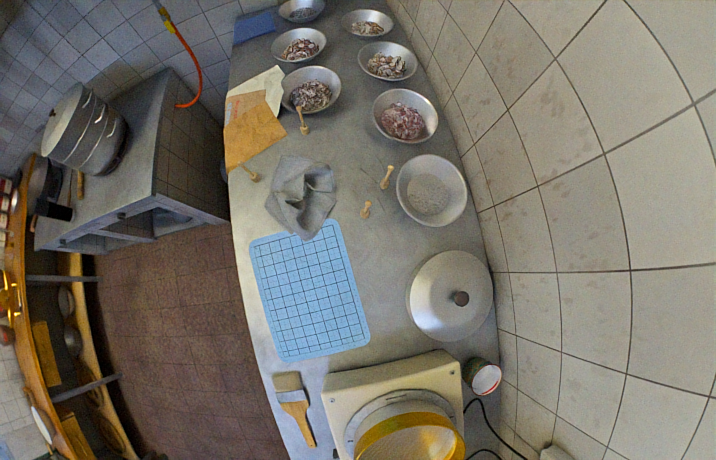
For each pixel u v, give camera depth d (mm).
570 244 276
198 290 1336
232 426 1198
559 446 231
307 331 521
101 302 1309
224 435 1183
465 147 545
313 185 562
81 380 987
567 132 238
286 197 514
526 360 395
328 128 593
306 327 523
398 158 580
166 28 592
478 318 468
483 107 424
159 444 1131
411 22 580
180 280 1344
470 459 456
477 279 475
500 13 258
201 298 1329
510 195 416
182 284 1340
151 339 1280
